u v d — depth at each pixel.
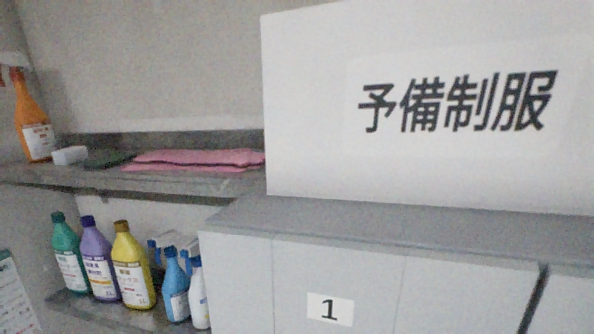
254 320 0.431
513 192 0.351
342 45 0.359
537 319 0.285
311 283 0.369
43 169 0.882
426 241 0.320
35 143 0.949
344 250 0.334
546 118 0.315
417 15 0.322
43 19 0.957
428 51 0.330
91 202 1.213
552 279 0.267
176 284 0.960
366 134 0.387
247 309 0.428
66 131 1.111
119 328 1.059
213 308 0.455
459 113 0.341
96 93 0.990
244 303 0.426
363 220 0.373
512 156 0.338
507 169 0.344
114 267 1.042
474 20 0.307
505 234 0.317
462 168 0.361
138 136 0.987
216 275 0.426
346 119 0.389
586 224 0.318
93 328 1.423
